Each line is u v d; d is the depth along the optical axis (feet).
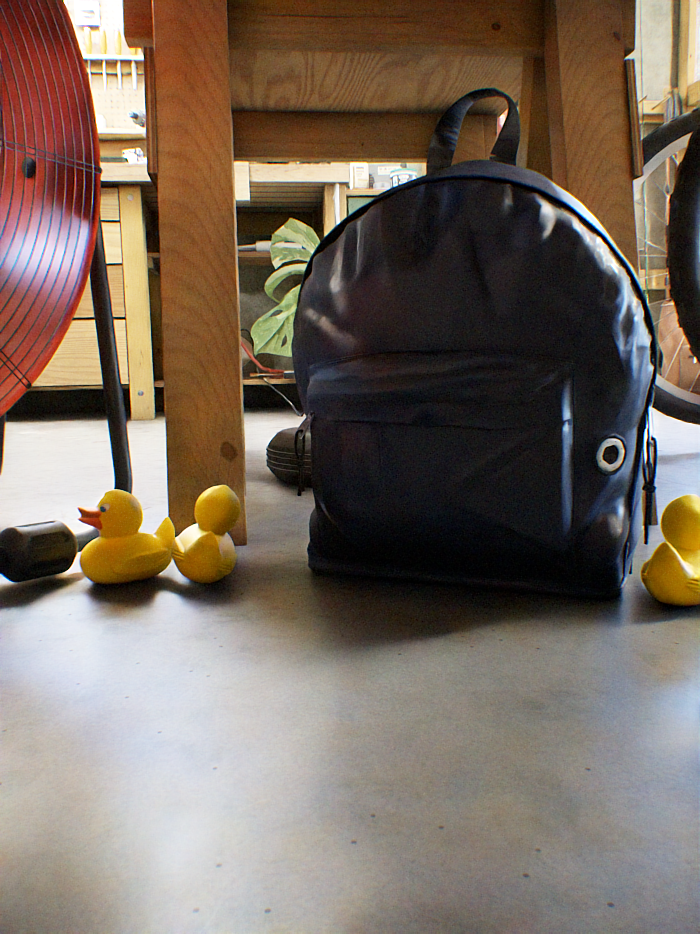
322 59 4.382
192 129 3.143
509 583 2.363
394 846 1.154
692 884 1.058
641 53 11.851
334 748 1.447
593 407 2.136
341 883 1.075
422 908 1.023
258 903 1.039
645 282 11.957
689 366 10.500
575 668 1.791
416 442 2.160
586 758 1.392
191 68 3.161
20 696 1.705
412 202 2.259
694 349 4.062
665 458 5.262
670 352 10.655
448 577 2.442
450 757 1.406
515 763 1.380
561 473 2.104
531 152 3.755
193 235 3.112
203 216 3.123
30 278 2.955
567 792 1.286
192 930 0.992
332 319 2.333
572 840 1.159
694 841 1.150
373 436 2.225
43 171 2.962
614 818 1.211
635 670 1.772
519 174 2.303
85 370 9.630
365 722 1.548
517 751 1.422
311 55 4.320
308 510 3.727
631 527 2.339
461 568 2.375
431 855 1.131
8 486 4.669
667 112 11.818
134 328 9.633
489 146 5.475
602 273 2.073
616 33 3.386
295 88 4.841
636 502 2.335
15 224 3.064
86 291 9.519
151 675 1.803
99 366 9.644
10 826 1.225
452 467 2.136
